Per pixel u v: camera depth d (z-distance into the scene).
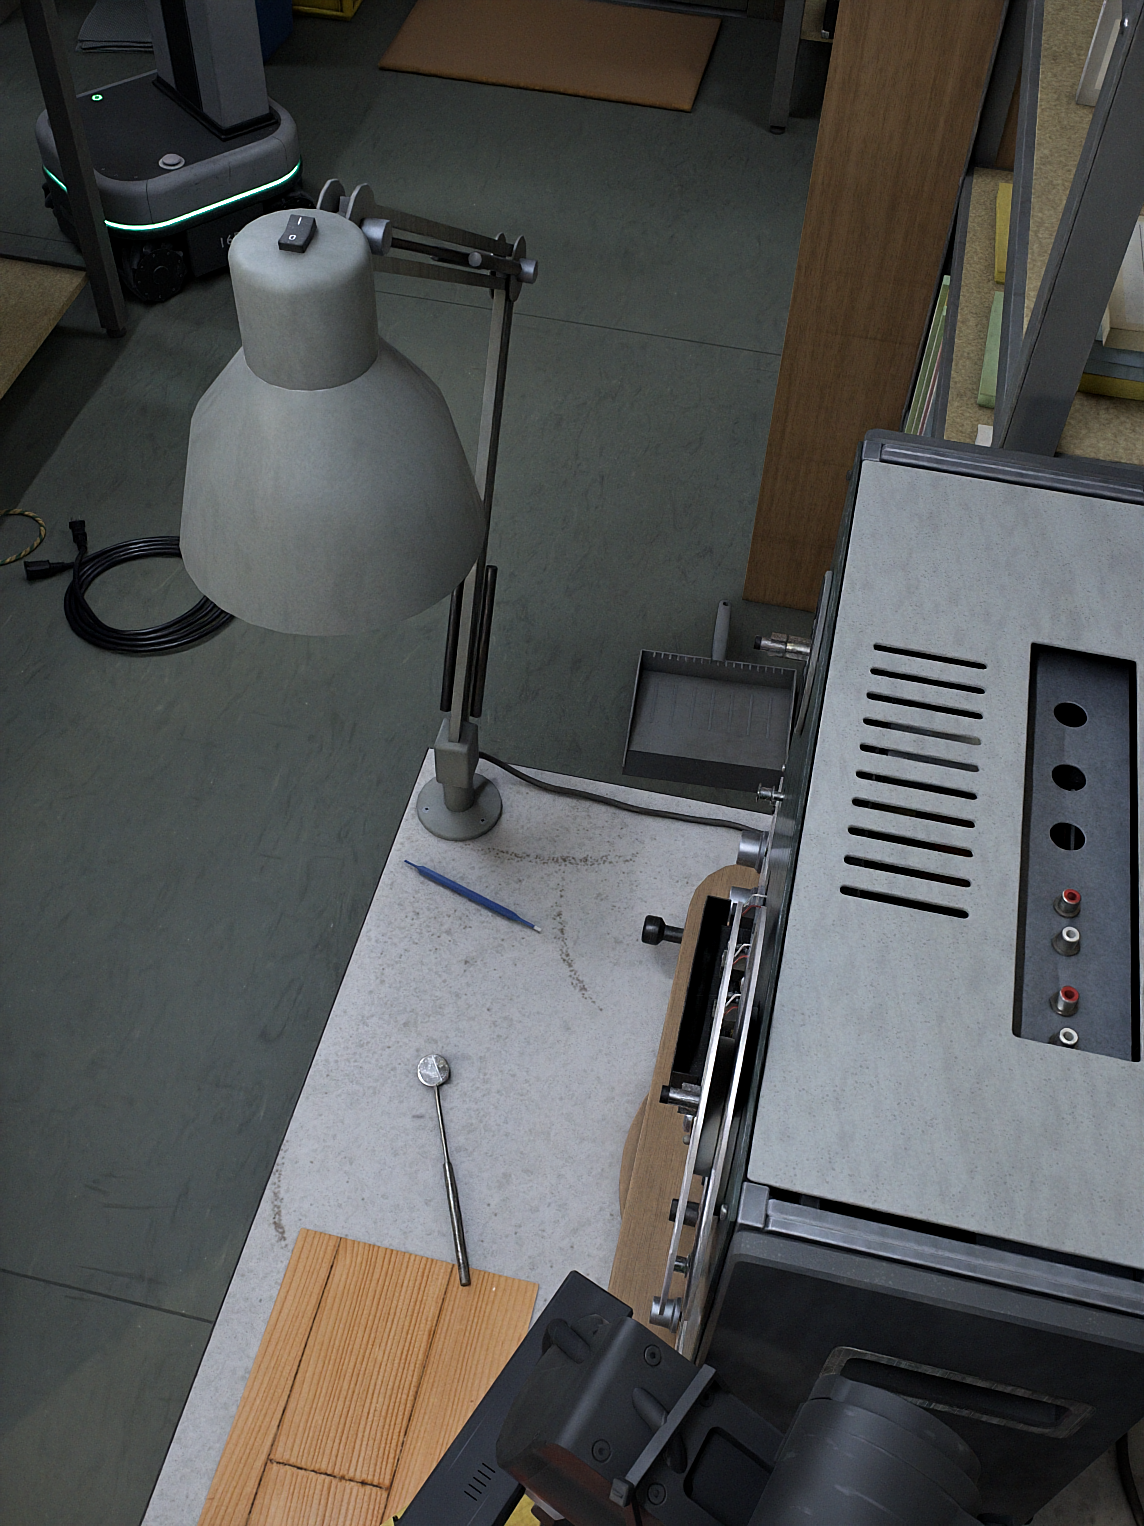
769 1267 0.539
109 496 2.642
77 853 2.170
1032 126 1.217
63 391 2.818
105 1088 1.943
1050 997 0.637
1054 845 0.686
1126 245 0.837
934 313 1.866
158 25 2.913
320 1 3.715
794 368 2.154
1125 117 0.785
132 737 2.306
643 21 3.750
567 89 3.529
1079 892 0.671
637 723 2.343
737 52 3.693
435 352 2.920
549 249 3.147
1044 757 0.718
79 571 2.509
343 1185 1.034
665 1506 0.475
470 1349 0.967
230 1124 1.917
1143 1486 0.927
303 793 2.247
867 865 0.971
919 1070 0.586
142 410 2.790
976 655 0.725
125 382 2.839
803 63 3.667
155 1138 1.903
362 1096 1.076
